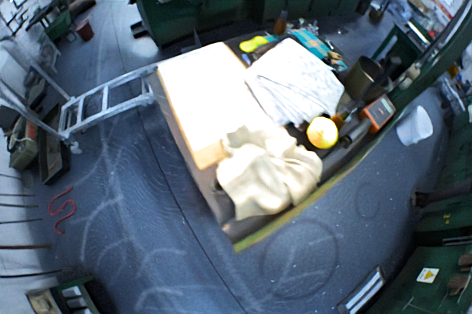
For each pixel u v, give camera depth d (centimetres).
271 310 88.9
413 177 117.6
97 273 91.9
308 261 100.1
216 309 89.5
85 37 166.8
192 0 117.2
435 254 57.2
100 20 193.1
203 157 38.3
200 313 88.0
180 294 92.4
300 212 27.5
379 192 114.1
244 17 172.4
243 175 33.8
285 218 29.7
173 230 106.5
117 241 101.8
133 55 155.5
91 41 172.7
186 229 107.0
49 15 197.3
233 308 89.9
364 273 93.5
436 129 139.0
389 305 60.3
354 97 44.5
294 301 90.6
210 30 164.9
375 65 39.9
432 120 143.4
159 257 100.3
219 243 104.7
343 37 175.8
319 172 35.9
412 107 146.1
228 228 34.1
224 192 35.2
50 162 117.5
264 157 33.6
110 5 213.3
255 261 101.0
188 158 38.4
